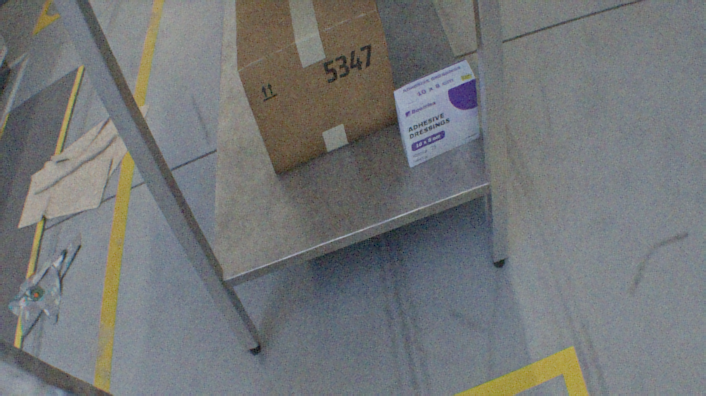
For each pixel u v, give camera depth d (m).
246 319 1.177
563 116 1.377
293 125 1.121
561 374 1.036
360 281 1.278
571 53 1.489
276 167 1.178
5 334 1.486
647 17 1.496
